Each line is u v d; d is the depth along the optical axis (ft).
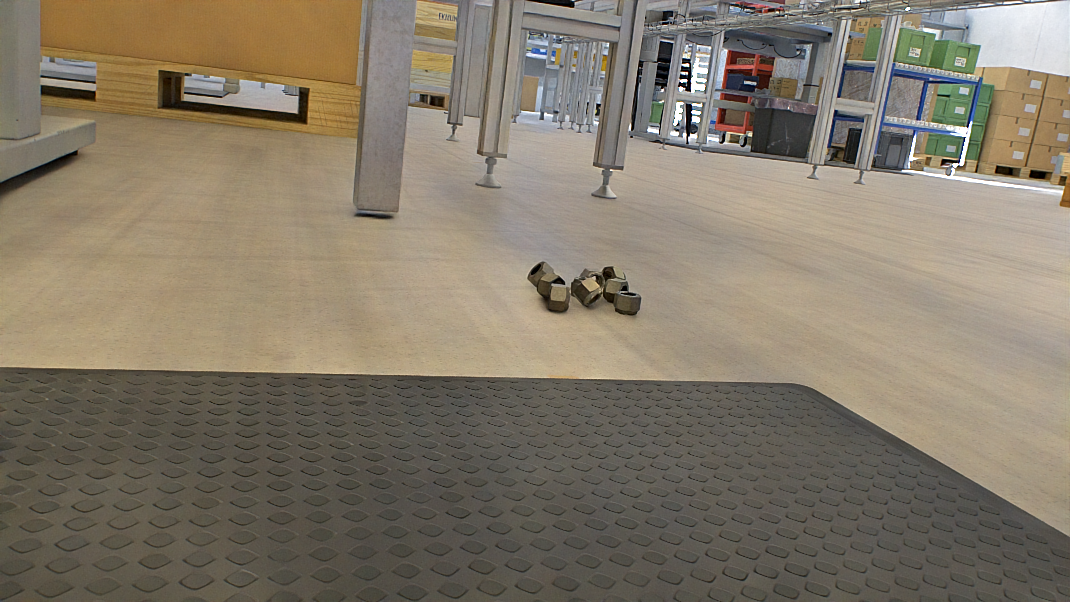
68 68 19.998
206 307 1.820
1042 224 7.909
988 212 8.723
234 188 3.657
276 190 3.758
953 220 7.015
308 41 7.659
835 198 7.917
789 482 1.203
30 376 1.242
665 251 3.405
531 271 2.424
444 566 0.880
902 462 1.335
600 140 5.236
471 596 0.833
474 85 22.166
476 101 22.283
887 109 23.891
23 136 3.012
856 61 22.126
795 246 4.069
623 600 0.859
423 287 2.257
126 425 1.119
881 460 1.333
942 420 1.677
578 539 0.969
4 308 1.643
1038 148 34.000
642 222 4.258
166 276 2.037
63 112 6.642
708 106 15.535
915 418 1.668
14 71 2.900
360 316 1.900
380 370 1.557
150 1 7.220
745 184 8.321
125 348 1.504
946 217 7.258
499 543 0.939
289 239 2.682
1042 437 1.649
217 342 1.599
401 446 1.161
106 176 3.539
